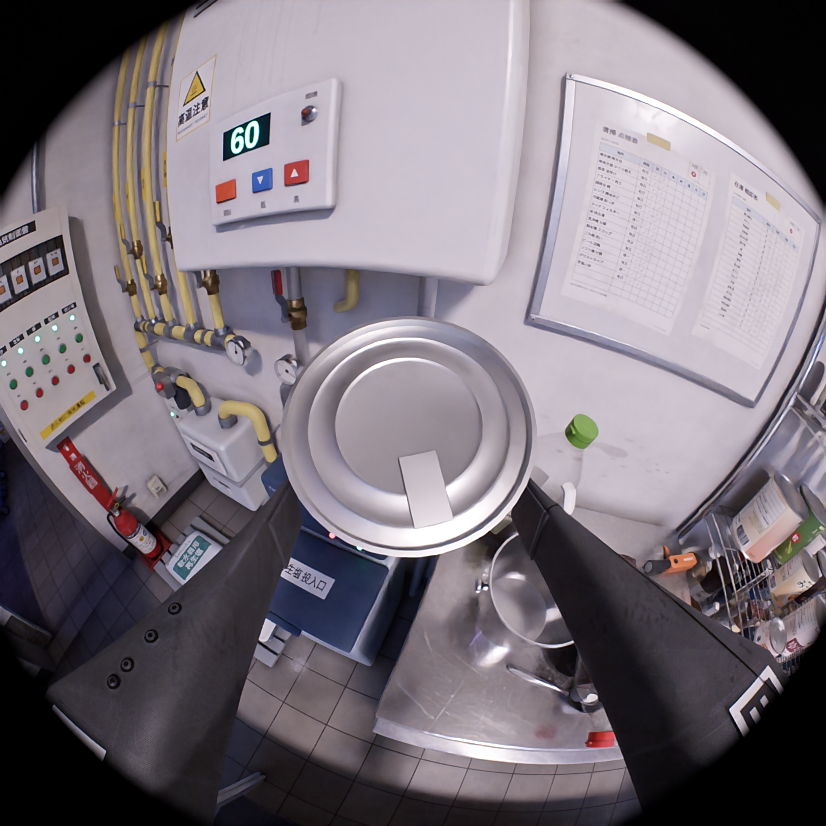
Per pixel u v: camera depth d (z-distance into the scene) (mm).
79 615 611
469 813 343
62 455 632
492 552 501
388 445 105
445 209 187
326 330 596
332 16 79
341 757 556
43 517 909
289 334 638
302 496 92
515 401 112
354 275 422
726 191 163
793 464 289
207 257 285
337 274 510
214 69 115
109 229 598
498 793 413
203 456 779
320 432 106
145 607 849
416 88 127
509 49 86
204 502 1444
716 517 477
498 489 98
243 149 176
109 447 891
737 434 359
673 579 406
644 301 334
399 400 112
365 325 123
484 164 156
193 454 819
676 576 410
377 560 575
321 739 610
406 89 129
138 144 379
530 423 105
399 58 110
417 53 104
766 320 224
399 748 614
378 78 126
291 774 447
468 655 347
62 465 633
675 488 494
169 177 221
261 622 60
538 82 202
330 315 570
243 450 801
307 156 173
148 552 1014
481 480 99
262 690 734
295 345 541
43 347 428
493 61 97
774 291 190
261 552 69
